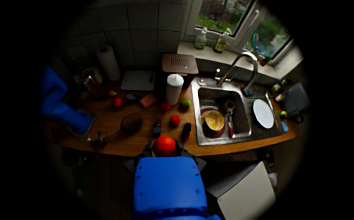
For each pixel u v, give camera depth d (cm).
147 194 9.7
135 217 8.0
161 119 58.8
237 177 60.6
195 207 7.9
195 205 8.2
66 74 53.4
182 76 52.2
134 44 53.6
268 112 72.8
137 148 50.3
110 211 88.1
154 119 58.2
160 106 62.1
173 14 39.4
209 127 70.8
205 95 81.6
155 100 61.0
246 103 74.0
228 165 92.2
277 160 121.1
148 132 54.7
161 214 7.5
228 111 81.2
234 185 50.4
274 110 76.1
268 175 56.2
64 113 33.5
